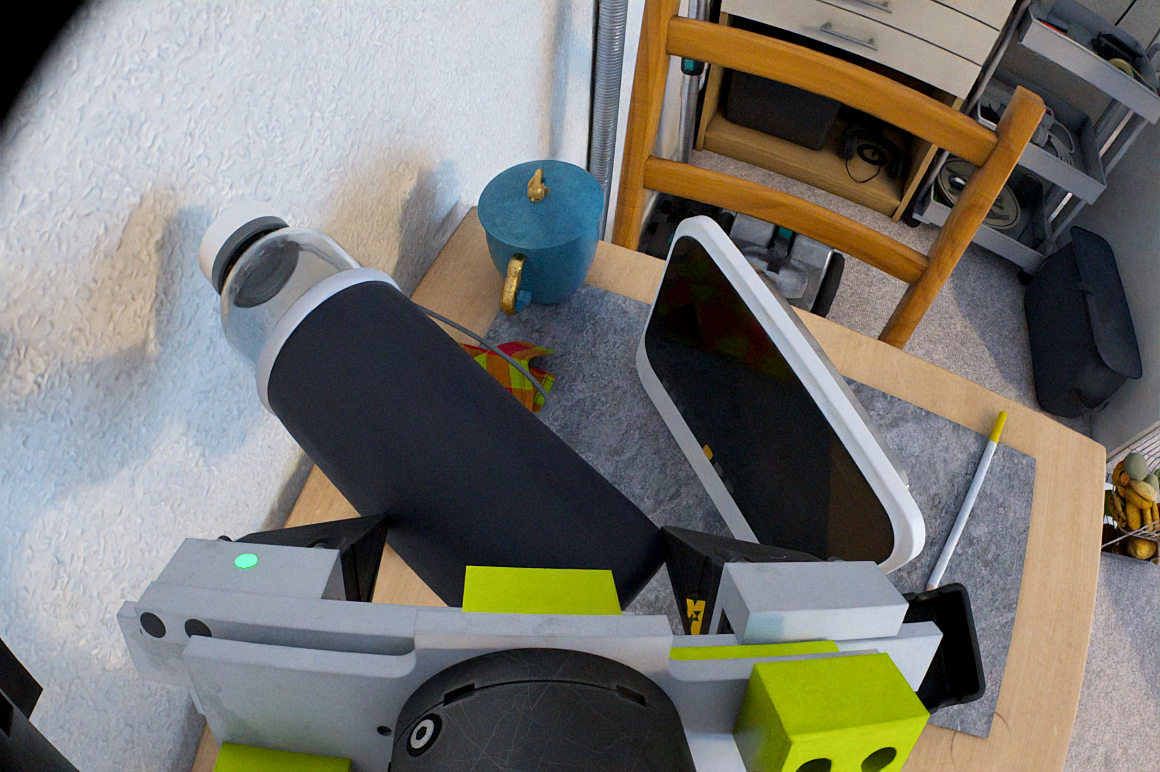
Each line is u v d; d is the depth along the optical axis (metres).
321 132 0.355
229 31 0.231
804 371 0.333
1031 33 0.924
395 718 0.109
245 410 0.398
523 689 0.098
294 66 0.296
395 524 0.198
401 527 0.197
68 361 0.223
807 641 0.147
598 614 0.114
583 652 0.109
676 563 0.203
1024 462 0.530
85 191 0.194
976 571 0.490
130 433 0.287
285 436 0.461
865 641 0.150
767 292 0.346
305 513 0.465
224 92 0.254
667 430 0.511
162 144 0.230
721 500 0.478
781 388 0.350
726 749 0.128
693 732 0.123
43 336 0.201
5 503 0.197
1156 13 0.923
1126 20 0.995
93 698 0.284
